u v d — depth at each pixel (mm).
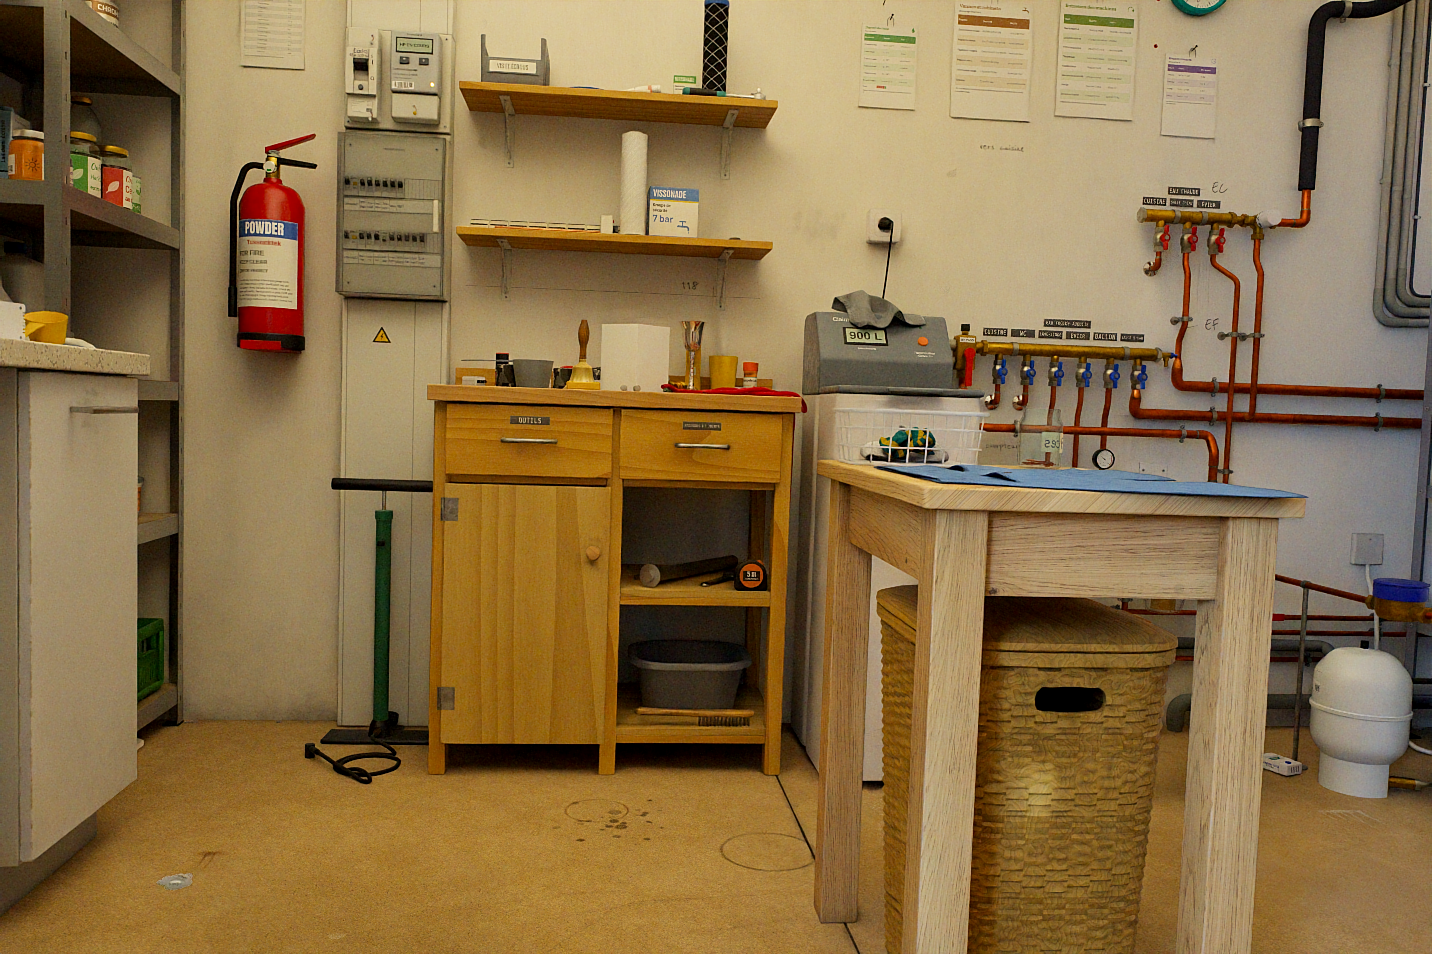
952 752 1241
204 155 2694
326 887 1851
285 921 1726
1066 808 1361
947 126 2867
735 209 2827
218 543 2755
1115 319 2944
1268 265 2976
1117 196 2923
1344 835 2250
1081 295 2931
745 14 2799
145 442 2723
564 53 2761
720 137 2812
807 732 2594
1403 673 2472
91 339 2695
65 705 1753
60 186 2071
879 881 1950
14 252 2392
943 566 1226
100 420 1847
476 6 2734
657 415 2405
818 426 2567
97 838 2021
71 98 2503
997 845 1363
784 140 2828
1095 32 2884
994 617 1436
